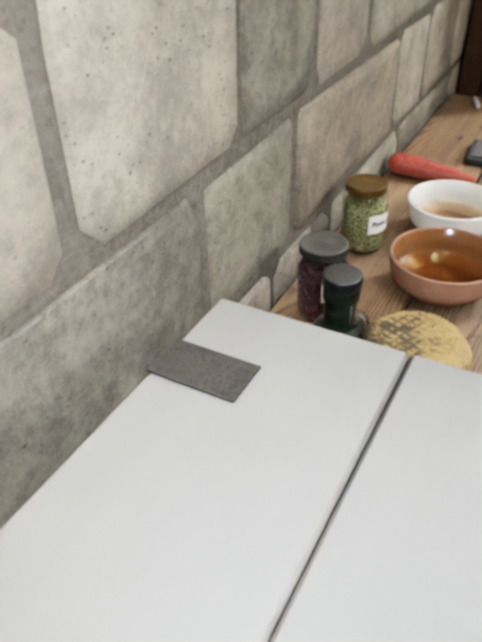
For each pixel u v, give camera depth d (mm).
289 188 834
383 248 994
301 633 297
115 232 523
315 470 373
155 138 536
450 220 940
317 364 447
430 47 1285
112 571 325
